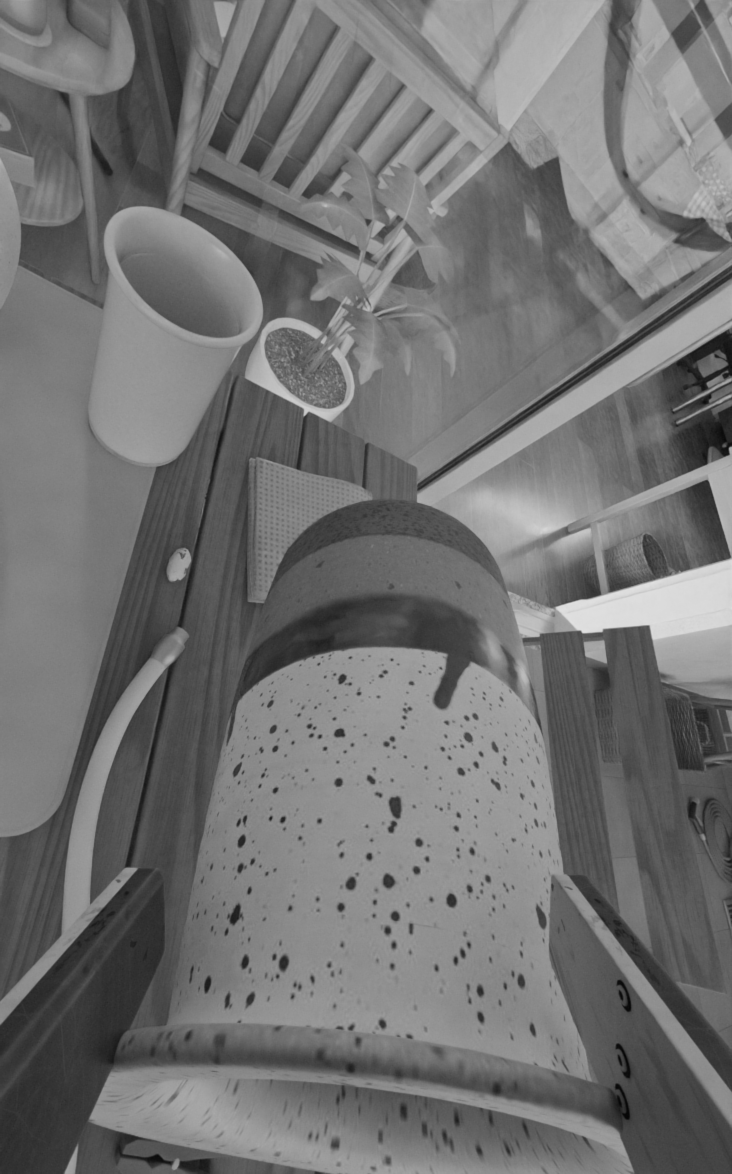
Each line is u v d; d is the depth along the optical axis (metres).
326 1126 0.148
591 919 0.085
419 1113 0.148
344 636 0.165
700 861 2.186
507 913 0.109
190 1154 0.292
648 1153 0.068
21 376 0.370
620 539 2.733
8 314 0.379
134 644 0.365
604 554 2.295
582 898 0.091
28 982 0.071
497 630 0.189
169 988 0.315
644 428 3.615
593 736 0.634
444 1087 0.070
